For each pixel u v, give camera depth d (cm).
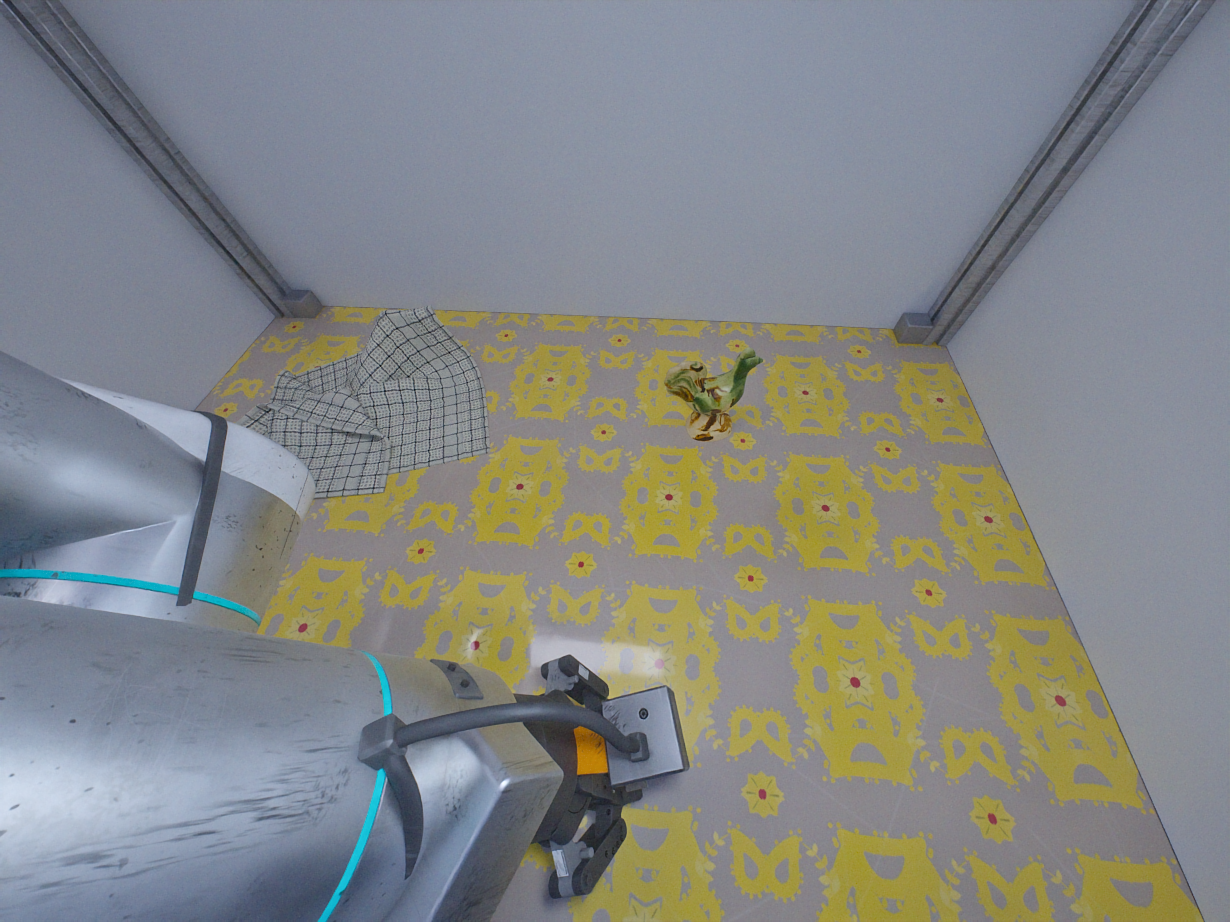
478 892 14.2
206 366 64.3
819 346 67.7
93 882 8.1
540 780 15.2
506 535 50.5
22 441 13.8
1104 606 40.5
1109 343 41.7
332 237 64.7
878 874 33.4
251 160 56.0
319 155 54.7
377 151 53.8
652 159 51.8
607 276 66.3
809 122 47.2
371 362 60.1
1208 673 32.3
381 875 12.9
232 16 43.7
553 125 49.7
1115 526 40.0
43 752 8.1
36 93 44.8
